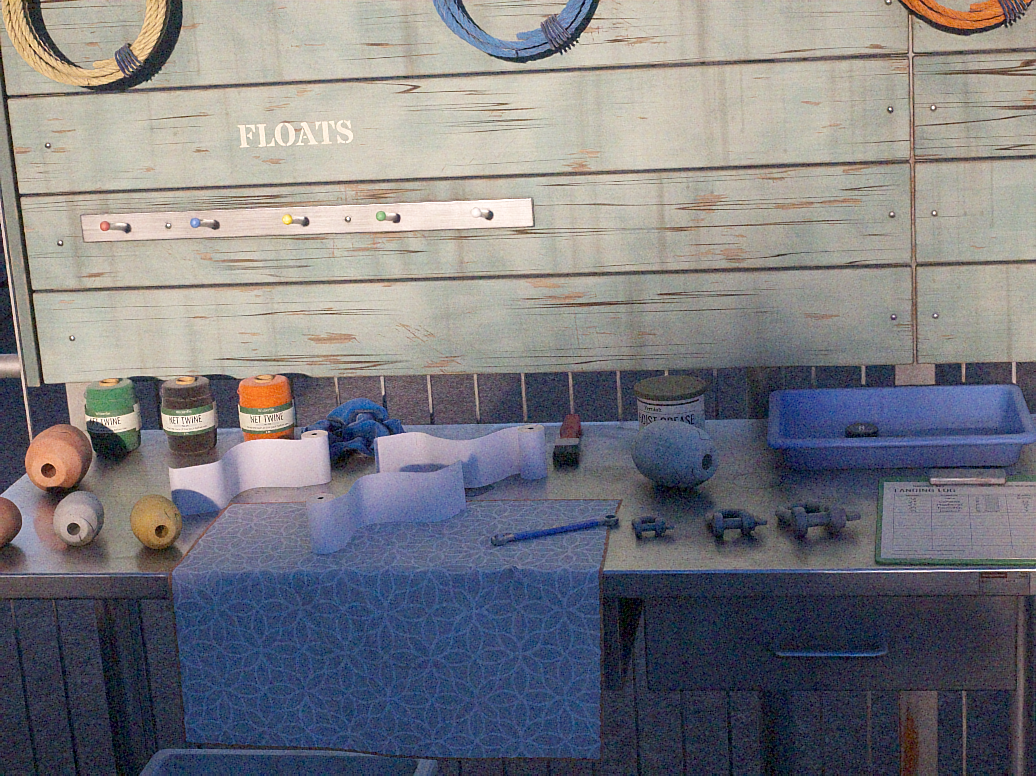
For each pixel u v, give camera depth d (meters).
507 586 2.479
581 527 2.598
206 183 3.064
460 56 2.953
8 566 2.610
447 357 3.083
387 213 2.969
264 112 3.020
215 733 2.595
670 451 2.683
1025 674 2.997
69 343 3.171
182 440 3.011
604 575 2.461
